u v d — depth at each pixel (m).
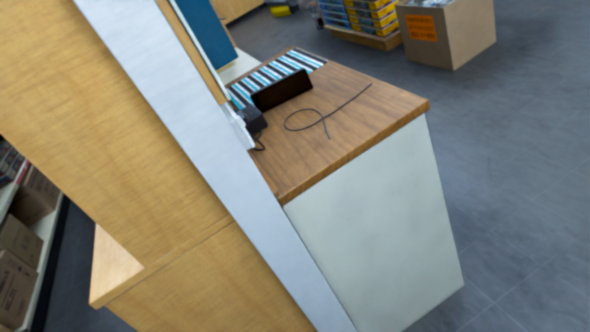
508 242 1.430
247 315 1.092
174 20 0.611
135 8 0.565
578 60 2.066
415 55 2.729
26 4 0.589
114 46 0.575
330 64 1.301
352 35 3.487
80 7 0.537
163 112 0.648
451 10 2.266
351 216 0.976
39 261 2.466
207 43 0.699
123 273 0.900
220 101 0.701
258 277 1.045
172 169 0.805
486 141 1.878
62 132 0.687
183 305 0.979
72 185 0.735
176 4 0.651
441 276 1.281
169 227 0.863
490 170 1.728
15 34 0.599
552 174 1.580
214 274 0.976
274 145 1.035
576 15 2.406
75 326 2.051
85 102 0.682
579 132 1.690
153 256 0.879
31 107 0.651
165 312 0.965
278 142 1.038
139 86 0.614
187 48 0.638
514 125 1.885
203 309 1.013
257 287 1.060
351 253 1.039
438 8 2.267
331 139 0.945
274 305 1.121
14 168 2.879
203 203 0.872
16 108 0.643
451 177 1.790
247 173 0.769
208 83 0.678
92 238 2.701
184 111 0.662
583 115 1.756
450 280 1.317
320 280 1.005
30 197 2.866
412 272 1.200
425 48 2.588
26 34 0.605
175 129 0.669
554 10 2.556
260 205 0.817
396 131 0.912
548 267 1.303
